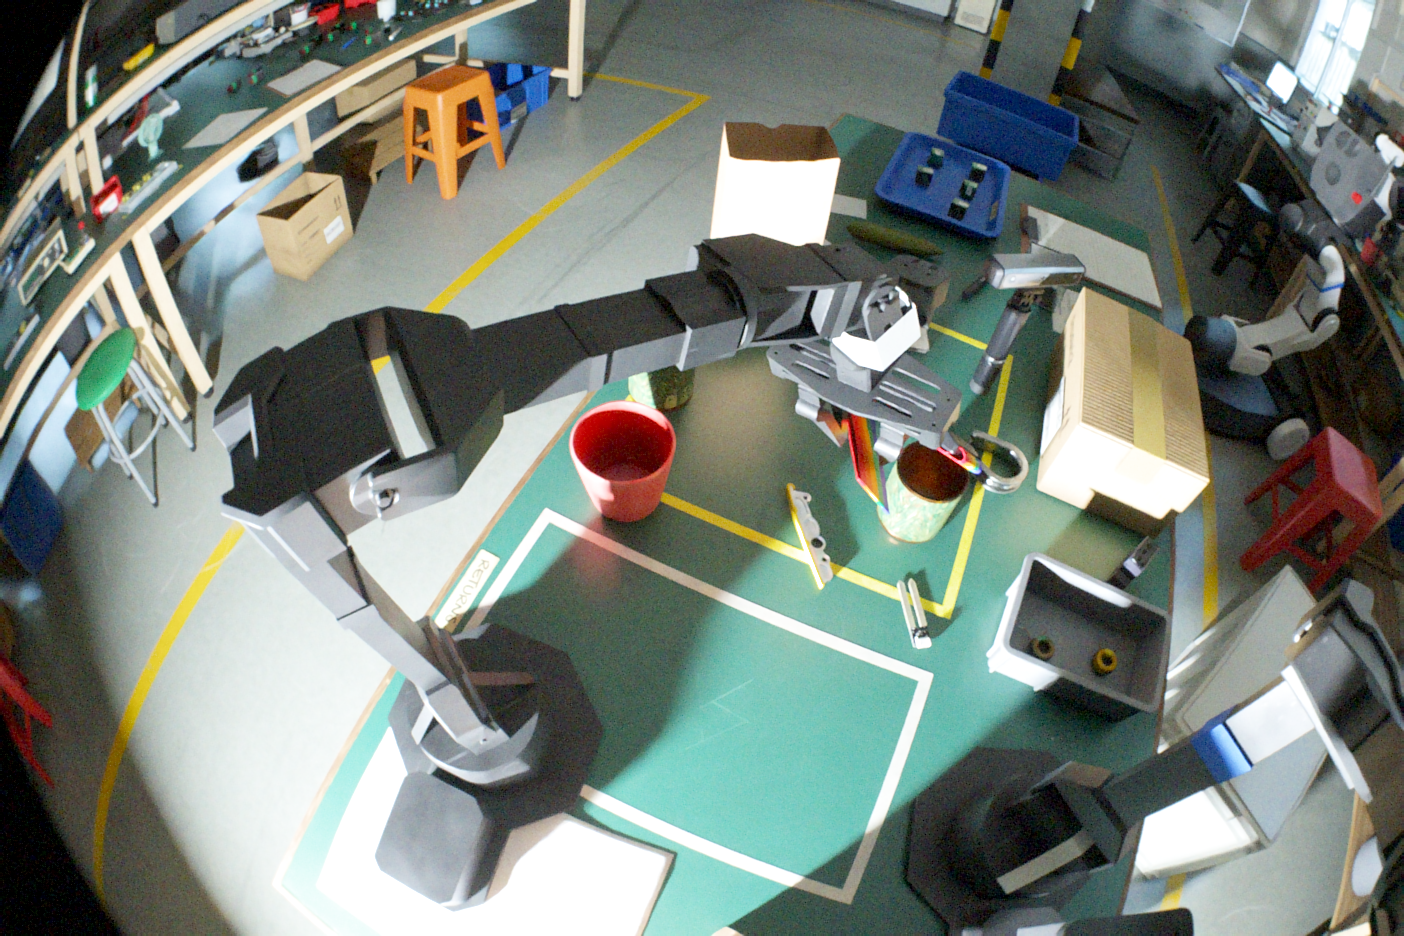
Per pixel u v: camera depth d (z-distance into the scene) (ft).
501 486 5.181
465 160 8.274
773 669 2.128
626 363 1.023
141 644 3.351
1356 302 8.683
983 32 16.983
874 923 1.618
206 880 2.358
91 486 3.980
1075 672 2.246
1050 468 2.645
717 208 2.760
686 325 1.060
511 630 2.013
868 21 15.435
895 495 2.380
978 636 2.305
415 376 0.814
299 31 5.953
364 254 6.751
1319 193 4.994
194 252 6.462
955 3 17.352
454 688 1.320
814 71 11.921
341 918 1.257
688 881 1.642
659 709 1.980
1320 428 7.659
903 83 12.288
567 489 2.429
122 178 3.629
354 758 1.634
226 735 3.262
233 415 0.700
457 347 0.870
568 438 2.573
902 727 2.056
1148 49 15.951
